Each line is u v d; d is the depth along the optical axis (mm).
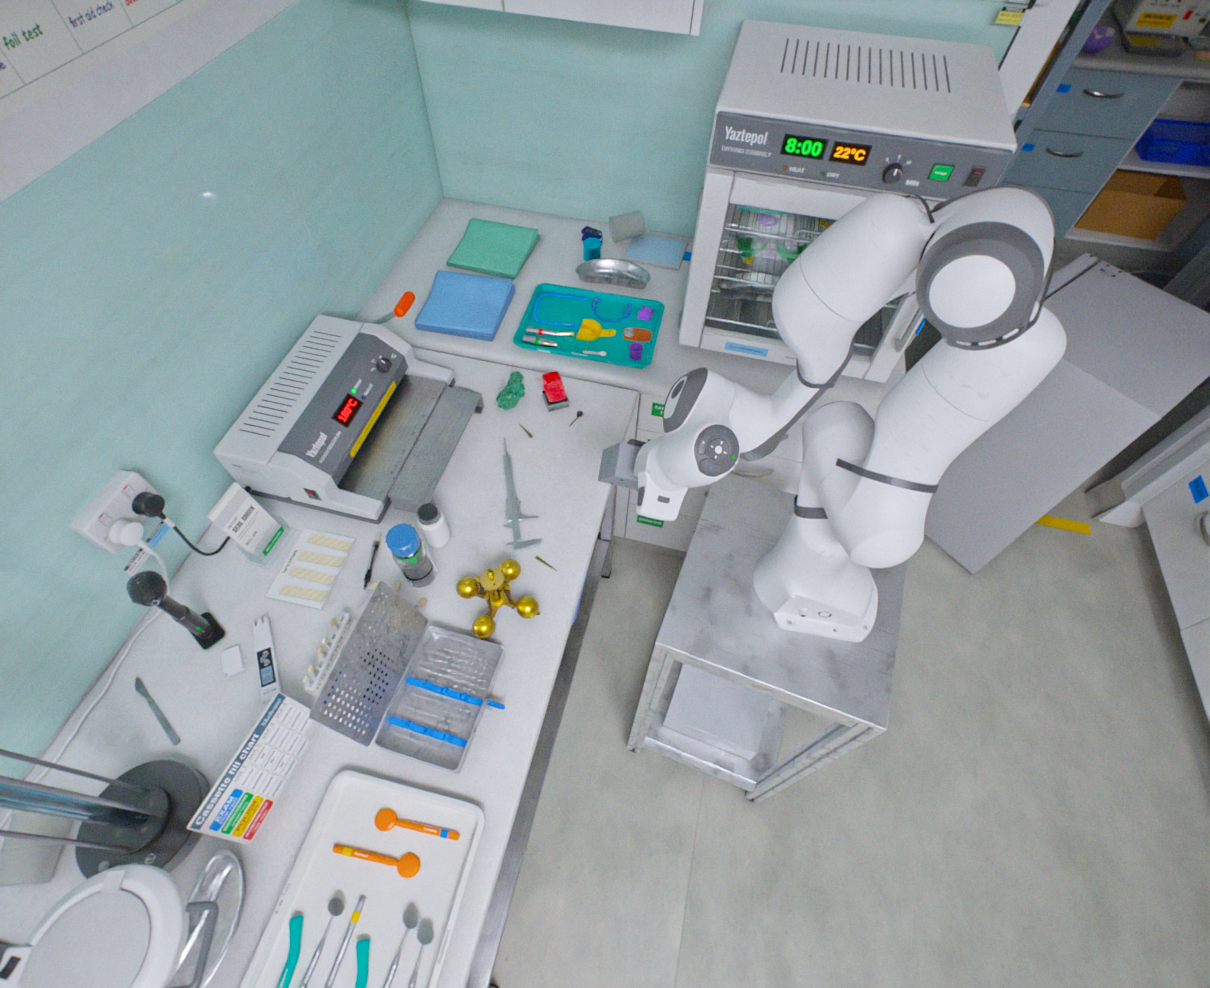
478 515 1223
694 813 1719
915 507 760
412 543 1023
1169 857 1691
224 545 1167
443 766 960
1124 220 3033
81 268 859
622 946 1546
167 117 936
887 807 1738
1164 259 3127
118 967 623
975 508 1999
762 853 1667
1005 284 541
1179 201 2911
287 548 1171
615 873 1634
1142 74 2518
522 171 1729
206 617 1081
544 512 1230
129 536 962
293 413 1167
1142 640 2039
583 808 1720
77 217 840
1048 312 627
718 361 1482
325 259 1374
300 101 1196
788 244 1578
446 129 1683
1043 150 2800
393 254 1651
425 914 850
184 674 1032
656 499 951
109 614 1023
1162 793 1780
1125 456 2480
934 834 1703
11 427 816
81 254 855
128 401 972
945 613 2077
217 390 1146
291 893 851
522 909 1584
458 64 1539
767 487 1253
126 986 616
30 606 893
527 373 1446
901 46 1215
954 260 554
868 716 1000
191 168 993
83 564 958
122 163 884
